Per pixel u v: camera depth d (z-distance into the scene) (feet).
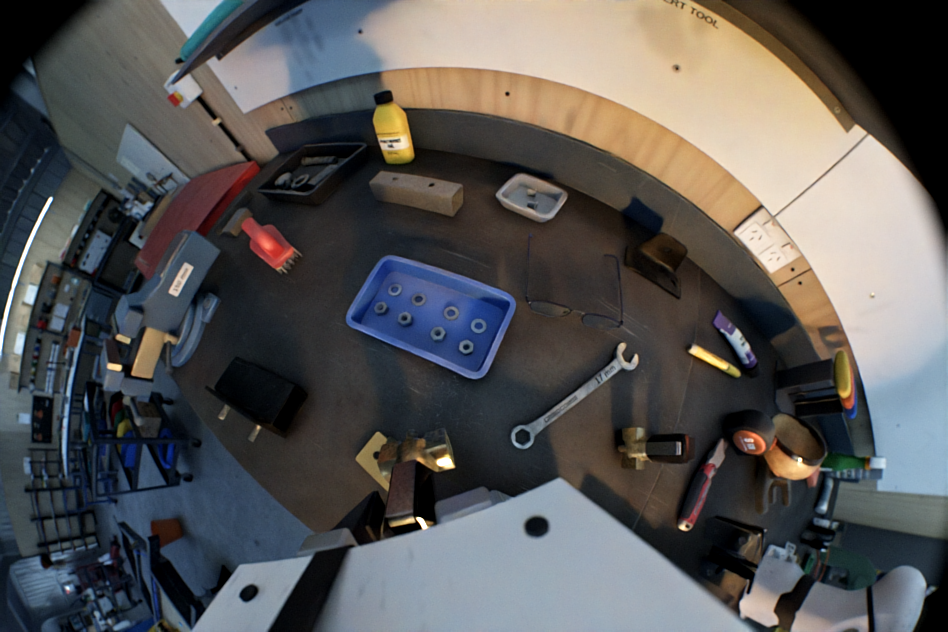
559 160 0.830
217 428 1.041
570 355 0.869
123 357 4.978
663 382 0.804
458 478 0.872
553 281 0.909
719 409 0.742
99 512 5.944
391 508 0.328
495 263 0.947
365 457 0.904
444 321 0.933
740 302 0.736
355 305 0.910
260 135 1.157
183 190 1.751
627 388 0.826
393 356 0.952
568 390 0.857
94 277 3.698
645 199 0.737
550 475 0.832
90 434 1.999
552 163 0.870
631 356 0.836
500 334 0.828
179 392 4.911
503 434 0.870
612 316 0.862
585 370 0.856
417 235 1.009
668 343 0.815
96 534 6.127
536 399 0.869
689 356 0.793
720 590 0.596
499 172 1.013
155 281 0.789
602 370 0.826
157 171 1.535
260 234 0.826
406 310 0.957
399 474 0.396
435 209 0.987
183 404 4.828
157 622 2.429
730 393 0.735
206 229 1.454
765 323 0.652
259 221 1.207
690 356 0.792
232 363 0.921
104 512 5.733
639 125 0.426
